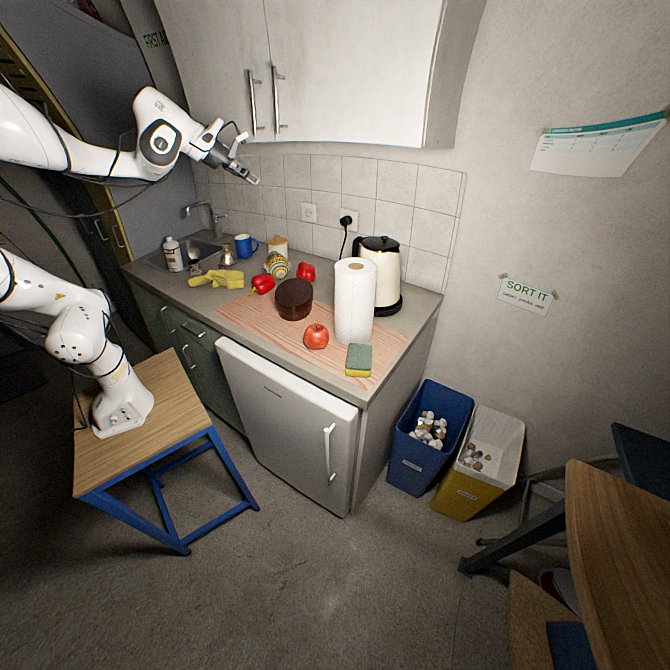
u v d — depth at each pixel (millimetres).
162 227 1496
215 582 1016
